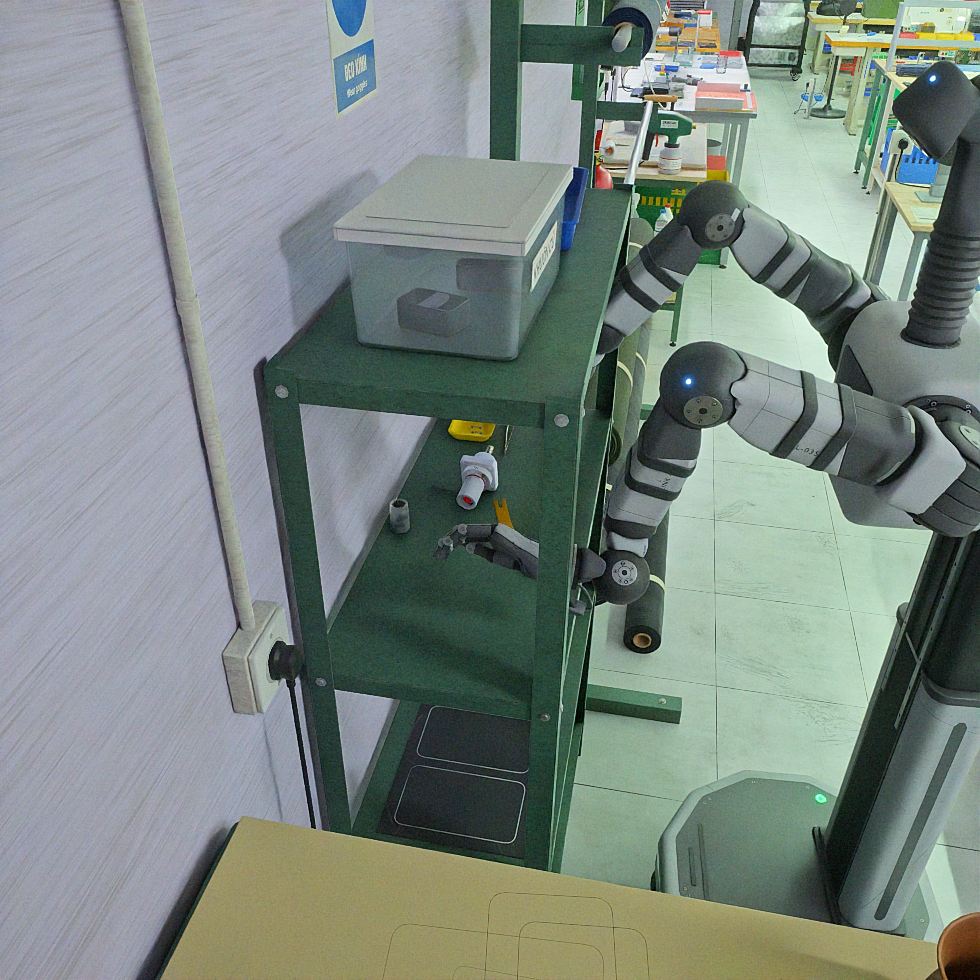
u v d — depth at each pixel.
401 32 1.301
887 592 2.810
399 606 1.279
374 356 0.980
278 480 1.045
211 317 0.843
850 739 2.321
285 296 1.005
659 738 2.320
